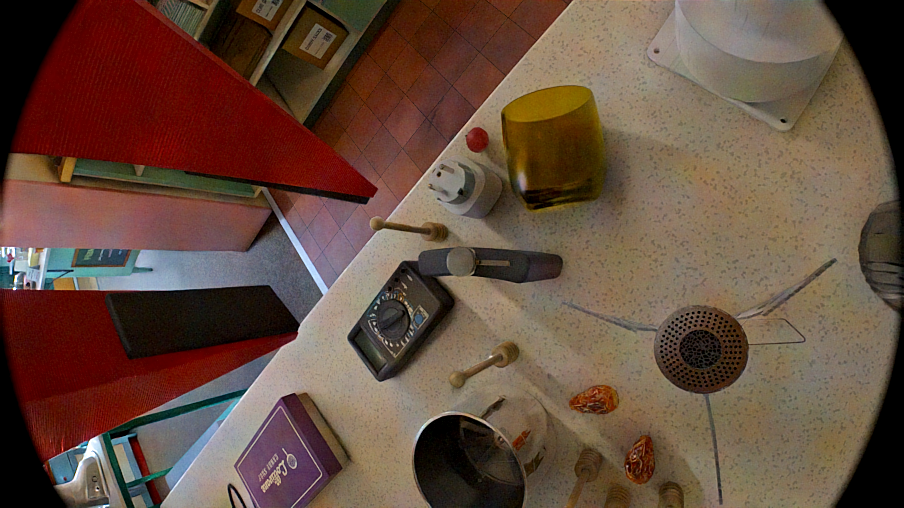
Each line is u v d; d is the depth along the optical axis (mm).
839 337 251
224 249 1948
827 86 251
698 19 234
